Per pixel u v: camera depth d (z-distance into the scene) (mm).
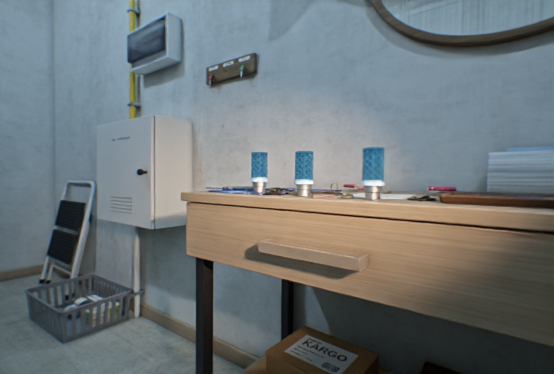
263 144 1014
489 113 645
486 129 648
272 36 984
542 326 303
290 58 944
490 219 323
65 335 1225
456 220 342
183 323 1281
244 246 543
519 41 613
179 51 1261
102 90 1699
